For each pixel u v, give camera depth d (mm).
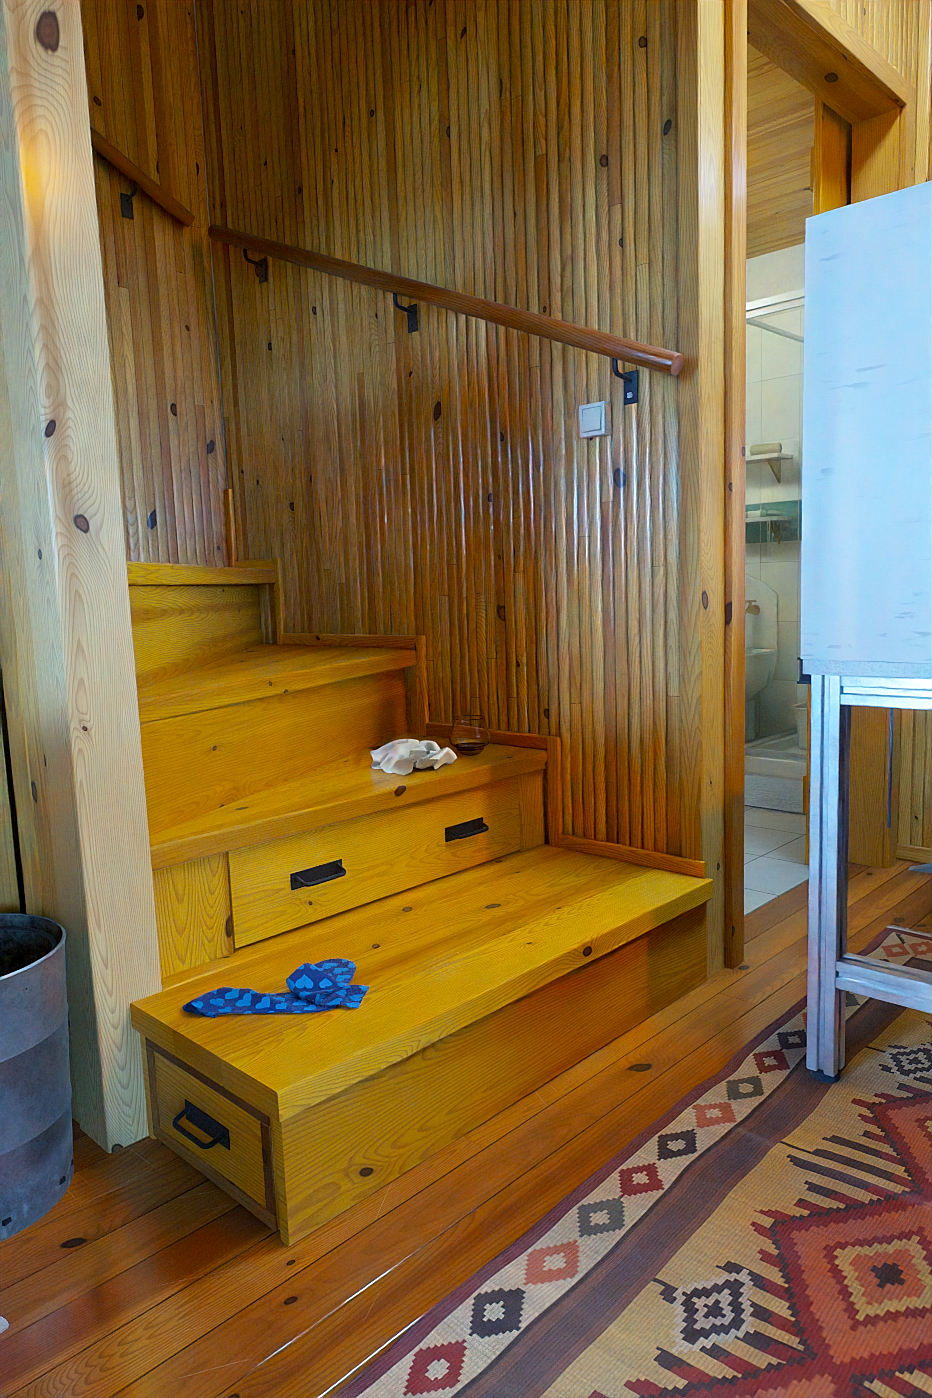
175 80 2819
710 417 1866
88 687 1383
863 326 1370
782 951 2133
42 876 1524
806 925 2283
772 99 3099
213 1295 1155
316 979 1471
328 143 2504
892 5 2355
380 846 1875
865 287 1361
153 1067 1449
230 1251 1231
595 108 1925
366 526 2579
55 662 1374
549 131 2009
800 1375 1003
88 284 1344
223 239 2751
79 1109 1520
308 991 1453
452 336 2274
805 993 1917
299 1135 1232
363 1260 1206
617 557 2019
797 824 3190
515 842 2173
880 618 1405
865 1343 1042
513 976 1506
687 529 1884
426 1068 1395
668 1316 1090
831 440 1419
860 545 1412
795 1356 1028
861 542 1411
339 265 2406
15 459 1386
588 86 1930
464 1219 1276
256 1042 1318
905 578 1369
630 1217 1260
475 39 2120
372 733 2355
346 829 1810
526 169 2063
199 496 2967
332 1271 1188
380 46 2328
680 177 1804
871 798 2692
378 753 2081
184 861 1543
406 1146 1376
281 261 2700
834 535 1432
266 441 2855
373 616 2605
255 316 2819
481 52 2110
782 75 2951
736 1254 1185
